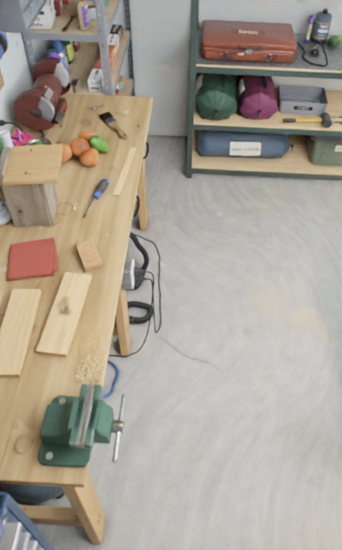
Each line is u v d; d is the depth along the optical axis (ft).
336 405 7.200
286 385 7.403
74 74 8.602
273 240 9.535
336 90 10.847
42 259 5.374
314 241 9.545
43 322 4.846
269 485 6.406
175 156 11.350
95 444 6.719
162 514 6.137
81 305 4.933
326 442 6.817
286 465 6.588
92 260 5.313
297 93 10.446
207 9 9.683
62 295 5.011
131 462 6.565
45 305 4.989
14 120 7.293
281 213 10.083
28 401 4.273
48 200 5.561
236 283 8.760
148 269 8.936
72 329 4.730
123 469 6.500
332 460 6.648
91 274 5.289
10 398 4.288
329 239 9.593
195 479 6.435
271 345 7.884
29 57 7.645
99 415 3.811
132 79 10.745
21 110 6.743
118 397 7.202
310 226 9.836
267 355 7.755
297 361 7.693
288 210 10.153
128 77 10.840
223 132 10.582
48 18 7.337
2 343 4.603
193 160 10.761
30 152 5.506
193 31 8.414
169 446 6.725
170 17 9.831
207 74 9.986
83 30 7.456
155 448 6.702
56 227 5.775
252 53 8.864
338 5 9.515
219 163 10.710
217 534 5.998
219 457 6.639
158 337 7.935
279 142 10.496
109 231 5.752
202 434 6.852
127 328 7.319
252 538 5.977
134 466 6.530
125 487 6.346
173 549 5.876
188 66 10.586
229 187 10.621
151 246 9.339
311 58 9.146
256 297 8.553
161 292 8.576
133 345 7.820
